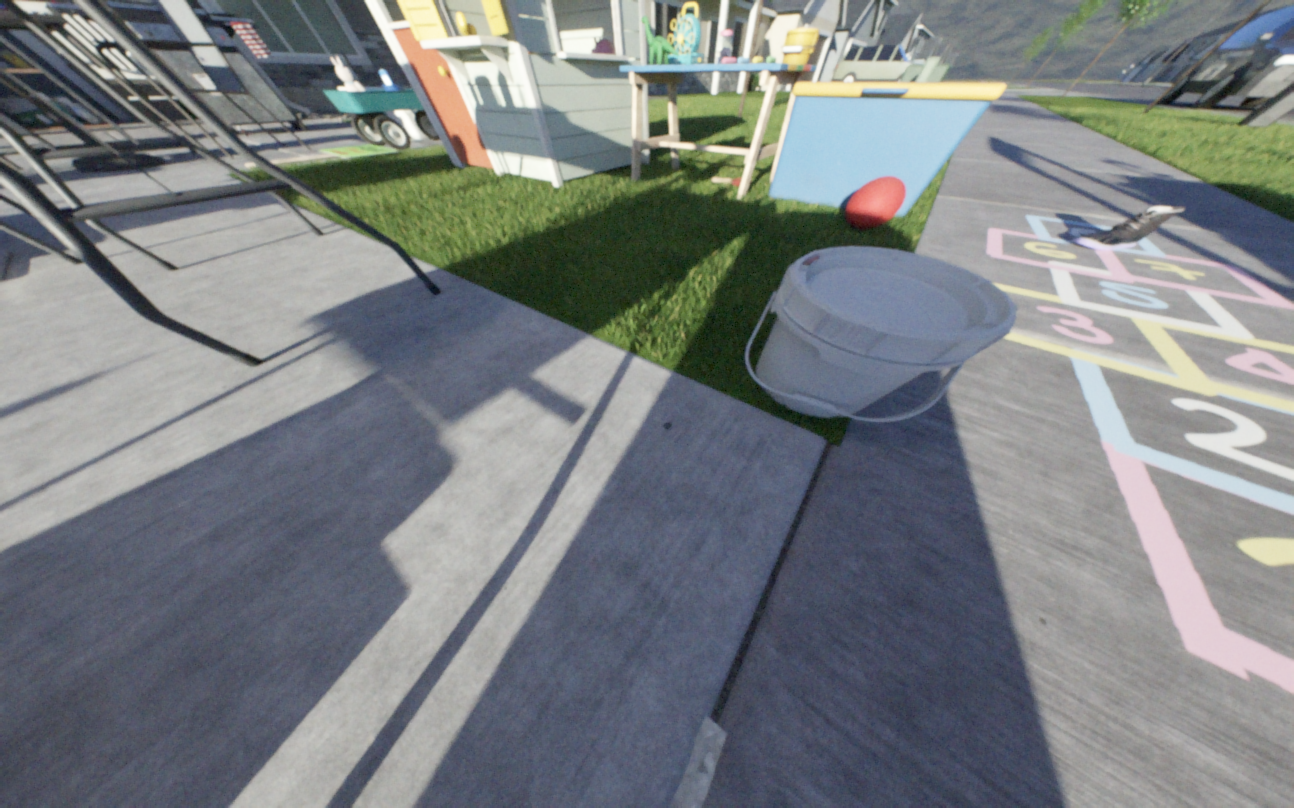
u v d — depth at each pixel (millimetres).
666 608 347
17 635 330
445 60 1452
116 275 461
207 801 254
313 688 301
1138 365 643
